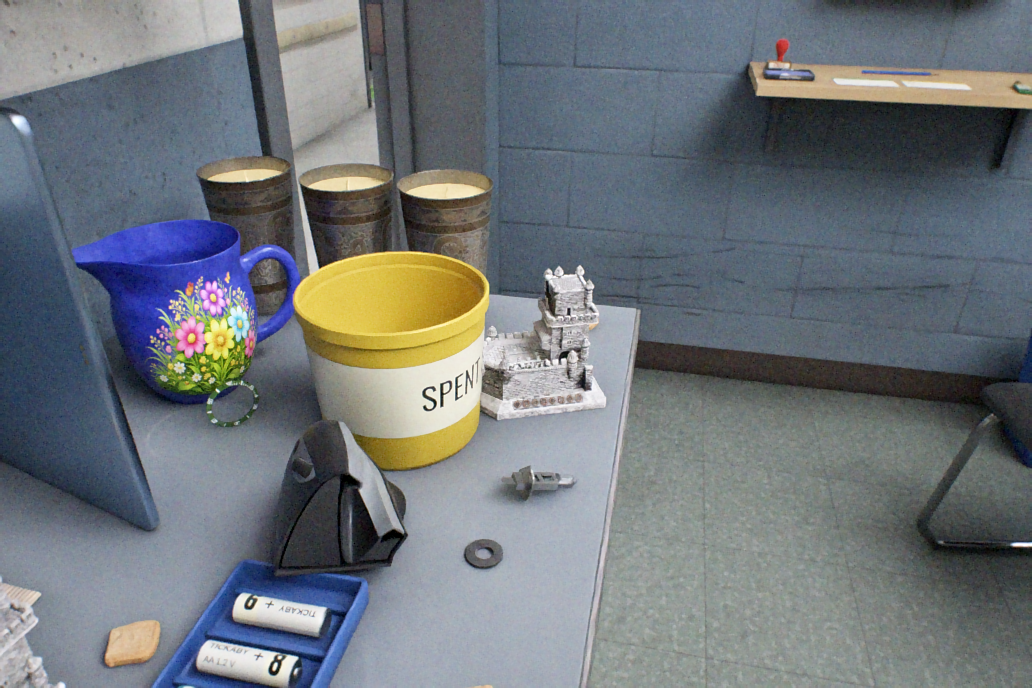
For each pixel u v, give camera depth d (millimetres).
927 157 1904
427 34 1765
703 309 2229
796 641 1472
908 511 1799
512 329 687
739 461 1961
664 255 2171
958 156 1888
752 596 1569
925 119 1863
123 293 522
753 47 1866
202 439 539
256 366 627
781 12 1816
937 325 2105
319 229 641
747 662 1429
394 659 380
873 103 1870
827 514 1788
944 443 2035
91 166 631
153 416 564
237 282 554
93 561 437
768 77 1663
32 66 563
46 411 446
